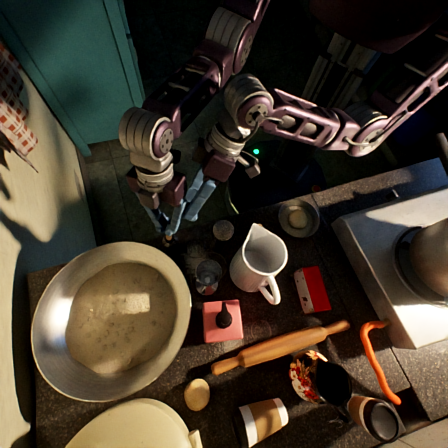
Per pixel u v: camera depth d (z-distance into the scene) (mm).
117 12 1150
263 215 853
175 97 497
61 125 1554
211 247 802
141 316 698
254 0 610
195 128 1943
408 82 607
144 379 631
